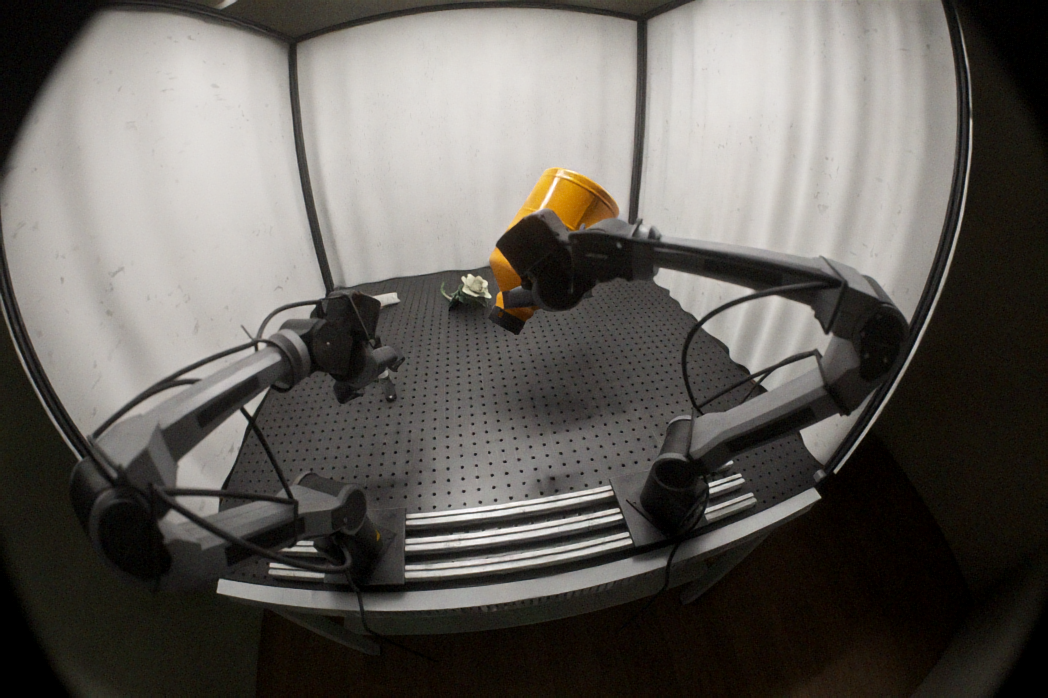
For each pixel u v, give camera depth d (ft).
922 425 3.916
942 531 2.940
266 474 1.820
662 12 2.145
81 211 0.471
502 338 3.012
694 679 2.662
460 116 3.131
